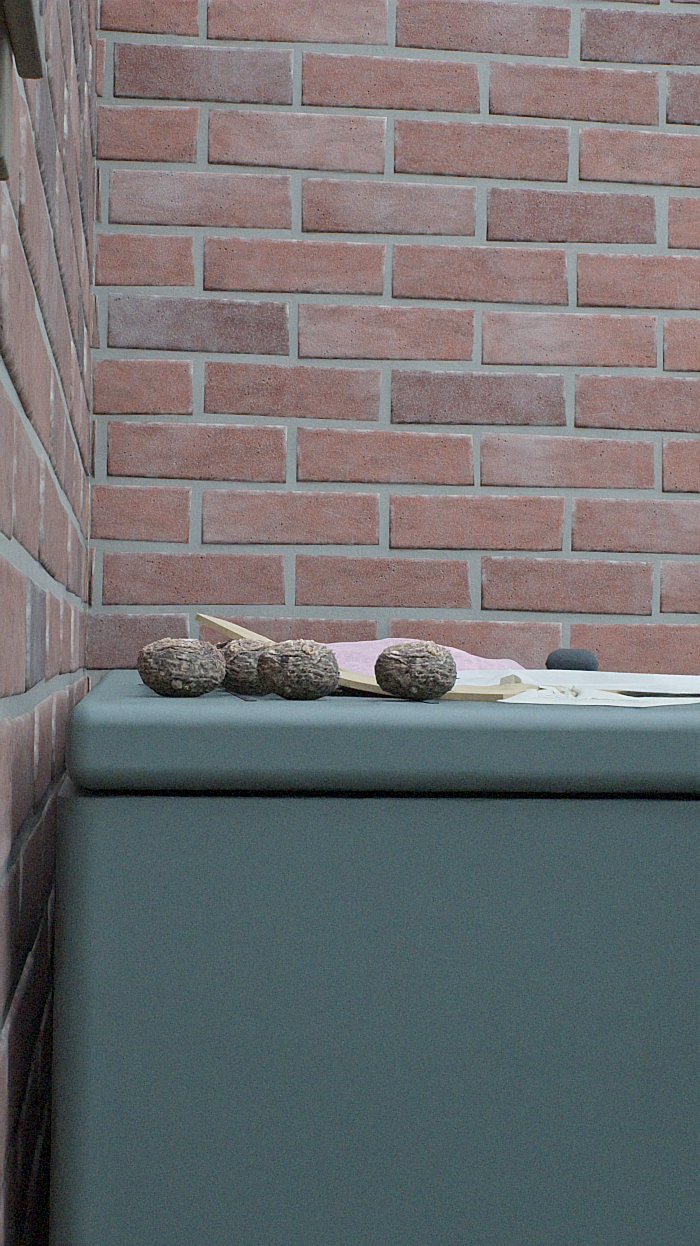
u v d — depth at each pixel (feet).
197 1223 2.716
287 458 6.851
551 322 6.977
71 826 2.717
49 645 3.912
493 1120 2.774
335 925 2.749
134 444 6.770
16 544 2.876
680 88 7.054
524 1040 2.782
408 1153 2.757
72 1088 2.705
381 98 6.907
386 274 6.908
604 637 6.989
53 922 4.377
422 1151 2.760
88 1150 2.699
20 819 3.009
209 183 6.823
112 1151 2.702
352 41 6.901
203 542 6.799
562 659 5.559
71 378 4.973
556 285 6.978
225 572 6.811
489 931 2.778
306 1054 2.740
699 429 7.042
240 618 6.812
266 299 6.850
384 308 6.898
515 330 6.958
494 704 2.854
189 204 6.813
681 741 2.793
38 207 3.147
